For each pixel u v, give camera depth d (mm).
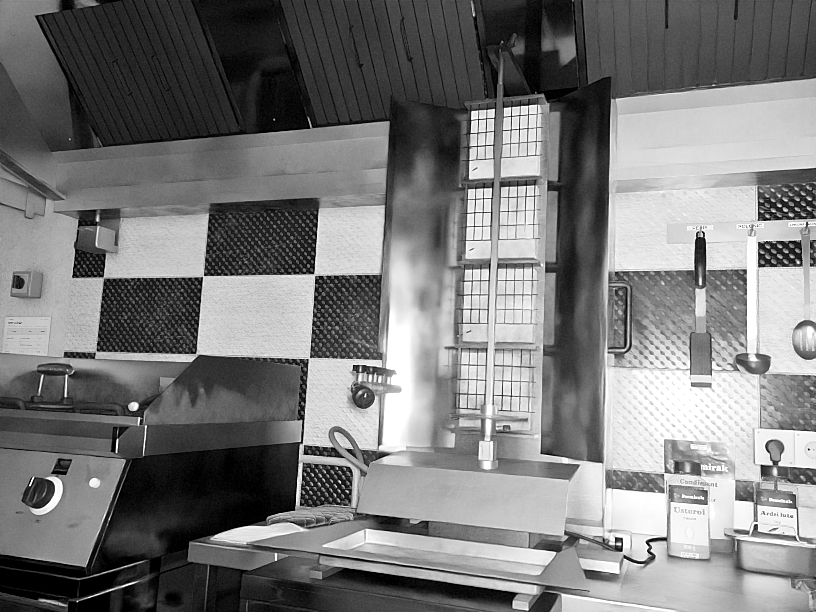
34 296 2531
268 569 1233
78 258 2511
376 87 1948
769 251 1752
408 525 1710
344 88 1977
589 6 1675
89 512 1291
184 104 2158
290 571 1227
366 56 1902
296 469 1889
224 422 1611
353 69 1935
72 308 2490
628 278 1857
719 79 1693
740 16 1602
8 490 1373
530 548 1305
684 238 1821
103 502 1293
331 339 2130
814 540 1415
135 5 2009
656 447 1780
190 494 1482
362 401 1367
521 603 1068
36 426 1376
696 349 1729
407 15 1806
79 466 1350
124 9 2022
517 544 1345
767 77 1662
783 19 1583
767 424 1703
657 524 1750
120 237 2459
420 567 1077
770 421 1702
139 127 2258
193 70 2078
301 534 1280
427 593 1131
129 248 2440
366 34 1882
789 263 1733
